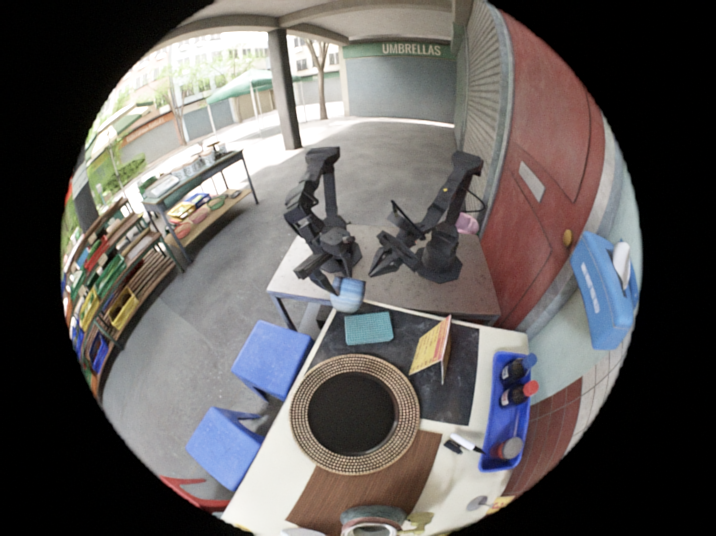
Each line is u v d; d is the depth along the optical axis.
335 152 0.615
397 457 0.320
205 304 1.560
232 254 2.005
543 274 0.495
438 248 0.794
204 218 2.170
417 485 0.272
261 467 0.313
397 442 0.348
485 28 0.796
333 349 0.540
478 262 0.847
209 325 1.412
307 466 0.326
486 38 0.902
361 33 4.445
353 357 0.507
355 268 0.876
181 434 0.778
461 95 3.611
